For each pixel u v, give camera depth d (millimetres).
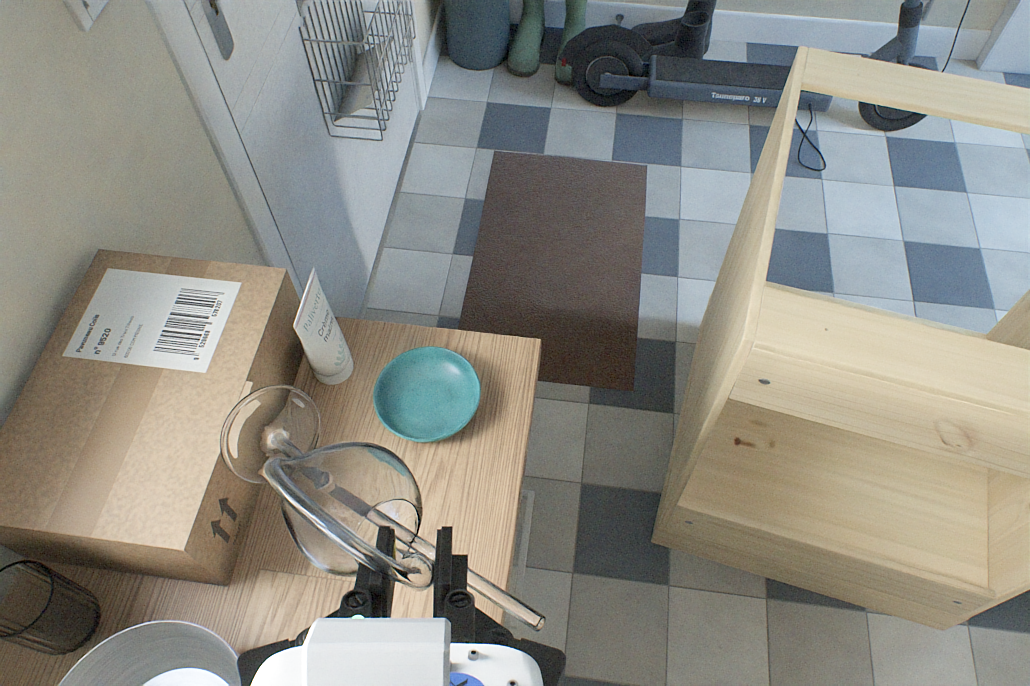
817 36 2470
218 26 1083
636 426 1789
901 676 1500
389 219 2127
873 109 2237
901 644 1531
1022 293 1981
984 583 1384
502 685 259
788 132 1150
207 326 794
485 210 2139
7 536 715
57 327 795
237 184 1184
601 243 2071
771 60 2472
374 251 2032
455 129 2315
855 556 1386
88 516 687
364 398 883
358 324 937
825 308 981
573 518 1673
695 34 2282
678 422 1767
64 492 699
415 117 2320
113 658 702
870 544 1423
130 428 733
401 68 2101
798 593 1585
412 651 188
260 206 1275
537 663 288
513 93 2398
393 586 343
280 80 1328
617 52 2201
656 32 2445
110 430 732
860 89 1199
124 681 713
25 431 732
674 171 2217
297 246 1488
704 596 1584
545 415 1806
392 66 1672
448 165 2237
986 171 2208
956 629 1546
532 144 2279
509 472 834
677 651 1528
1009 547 1345
